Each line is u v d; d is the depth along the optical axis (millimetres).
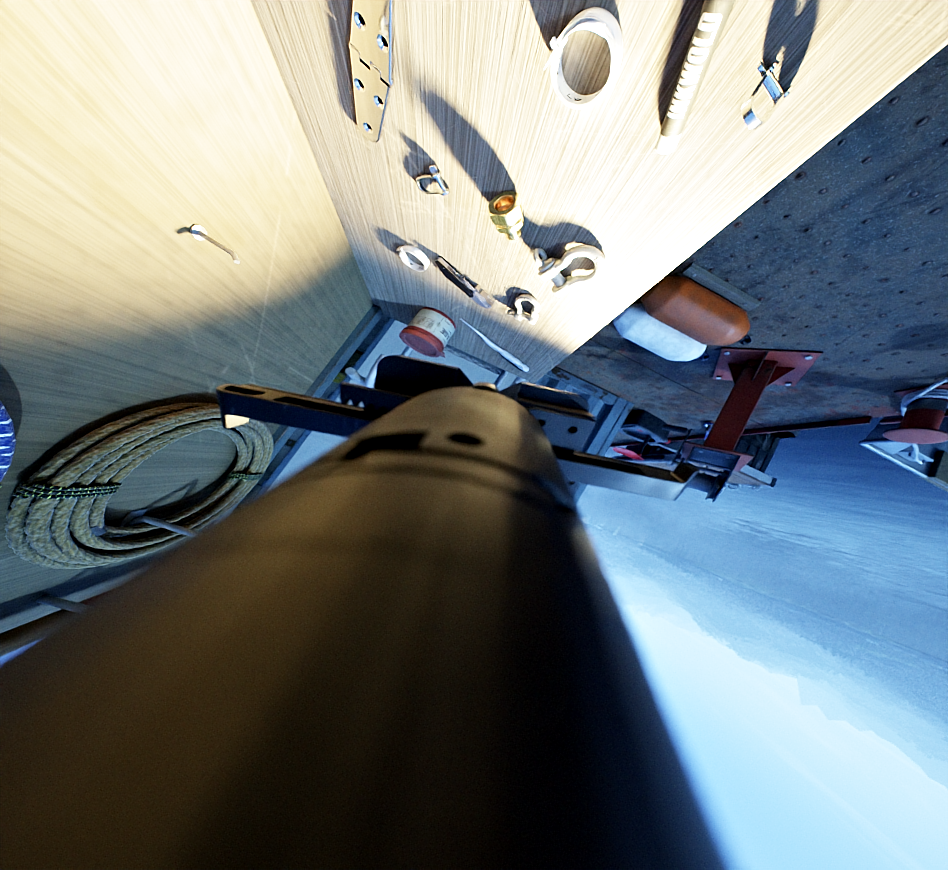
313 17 253
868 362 1177
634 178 277
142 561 557
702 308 1084
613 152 264
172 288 335
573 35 209
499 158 305
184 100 258
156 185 274
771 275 996
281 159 356
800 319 1110
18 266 232
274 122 327
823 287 971
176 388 411
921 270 829
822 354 1222
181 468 506
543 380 2238
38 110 201
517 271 451
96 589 498
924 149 629
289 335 547
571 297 461
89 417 337
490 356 790
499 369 952
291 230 424
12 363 260
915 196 698
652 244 331
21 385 273
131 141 245
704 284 1097
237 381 502
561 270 416
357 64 269
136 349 339
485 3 210
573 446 112
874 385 1273
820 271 928
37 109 201
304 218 431
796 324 1136
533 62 229
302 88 313
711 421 2115
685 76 199
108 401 345
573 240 364
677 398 2001
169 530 518
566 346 601
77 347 292
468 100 268
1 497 309
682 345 1296
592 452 2242
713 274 1067
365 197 424
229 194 330
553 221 350
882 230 779
